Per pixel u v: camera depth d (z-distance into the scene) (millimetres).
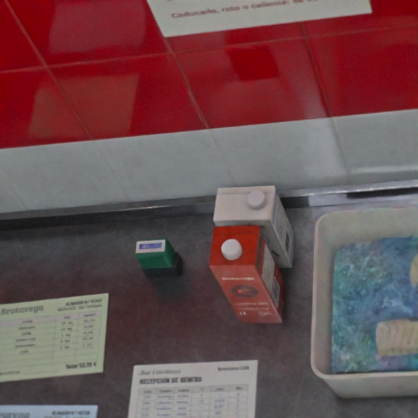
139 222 2157
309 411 1883
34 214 2178
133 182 2095
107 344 2042
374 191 2022
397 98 1835
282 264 2018
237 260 1821
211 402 1932
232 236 1845
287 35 1726
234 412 1912
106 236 2160
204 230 2112
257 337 1975
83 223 2183
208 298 2038
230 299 1921
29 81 1863
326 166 2009
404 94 1825
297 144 1960
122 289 2092
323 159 1992
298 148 1969
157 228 2140
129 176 2079
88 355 2040
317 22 1696
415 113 1864
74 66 1822
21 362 2067
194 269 2075
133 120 1934
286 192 2060
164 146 1992
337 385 1822
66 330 2077
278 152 1984
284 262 2011
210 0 1666
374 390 1834
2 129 1982
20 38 1774
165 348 2009
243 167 2030
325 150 1969
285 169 2026
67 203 2173
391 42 1722
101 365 2023
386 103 1847
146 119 1929
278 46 1747
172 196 2125
